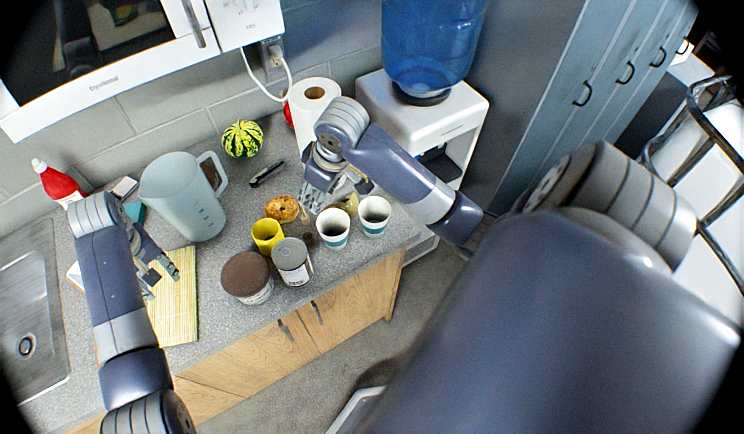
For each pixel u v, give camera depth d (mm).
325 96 727
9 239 854
